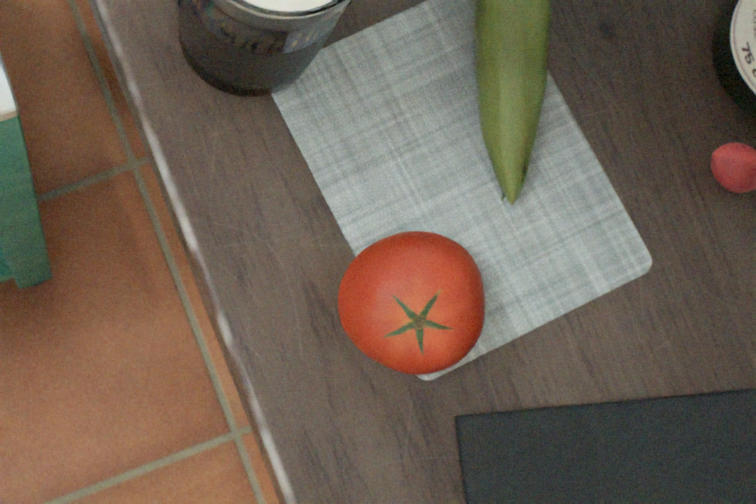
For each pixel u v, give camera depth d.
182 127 0.656
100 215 1.436
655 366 0.642
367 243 0.647
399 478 0.627
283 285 0.643
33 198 0.934
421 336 0.590
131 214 1.437
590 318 0.645
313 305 0.641
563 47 0.672
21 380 1.398
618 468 0.626
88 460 1.385
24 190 0.895
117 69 0.676
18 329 1.409
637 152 0.662
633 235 0.652
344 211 0.649
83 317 1.414
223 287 0.642
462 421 0.628
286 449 0.628
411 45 0.667
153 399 1.399
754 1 0.629
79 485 1.380
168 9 0.668
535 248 0.649
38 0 1.481
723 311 0.648
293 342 0.638
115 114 1.458
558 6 0.676
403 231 0.649
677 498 0.624
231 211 0.649
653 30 0.675
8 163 0.799
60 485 1.379
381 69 0.664
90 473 1.382
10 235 1.052
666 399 0.634
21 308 1.413
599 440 0.628
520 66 0.633
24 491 1.376
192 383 1.404
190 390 1.403
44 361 1.403
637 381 0.640
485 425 0.628
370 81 0.663
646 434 0.630
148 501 1.379
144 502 1.378
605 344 0.643
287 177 0.653
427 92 0.663
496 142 0.637
